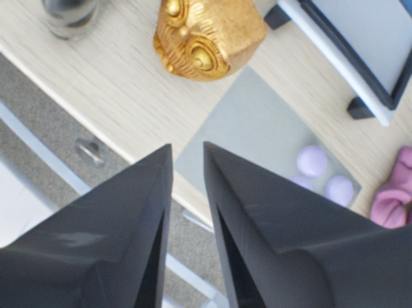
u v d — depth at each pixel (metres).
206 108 0.284
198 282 0.949
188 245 1.083
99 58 0.259
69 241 0.052
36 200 0.245
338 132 0.323
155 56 0.272
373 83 0.271
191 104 0.281
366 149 0.333
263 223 0.057
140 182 0.074
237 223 0.068
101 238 0.053
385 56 0.286
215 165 0.086
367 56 0.279
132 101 0.267
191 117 0.281
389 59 0.288
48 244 0.050
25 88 0.943
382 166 0.340
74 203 0.064
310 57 0.315
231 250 0.080
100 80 0.260
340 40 0.261
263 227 0.055
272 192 0.068
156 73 0.273
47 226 0.055
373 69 0.281
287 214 0.059
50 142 0.965
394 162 0.346
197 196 0.281
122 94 0.265
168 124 0.275
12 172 0.241
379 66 0.283
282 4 0.258
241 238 0.066
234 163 0.083
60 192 0.972
